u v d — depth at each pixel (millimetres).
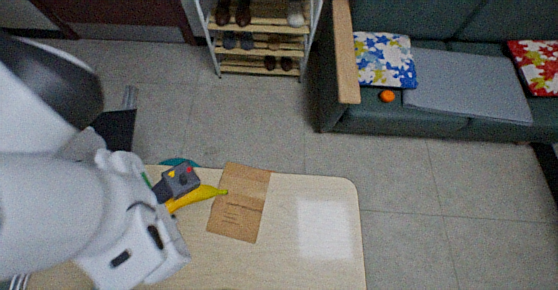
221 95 1694
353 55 1104
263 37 1525
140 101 1679
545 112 1149
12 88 193
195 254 644
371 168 1471
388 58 1155
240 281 617
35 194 151
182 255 311
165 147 1537
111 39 1893
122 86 1731
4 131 190
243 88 1716
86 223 186
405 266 1256
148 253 246
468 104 1146
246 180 719
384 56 1158
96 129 758
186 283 617
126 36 1846
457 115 1143
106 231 219
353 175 1454
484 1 1132
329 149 1523
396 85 1153
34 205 149
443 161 1485
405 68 1142
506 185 1423
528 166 1468
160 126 1598
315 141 1546
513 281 1225
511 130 1156
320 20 1575
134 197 254
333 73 1193
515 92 1170
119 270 240
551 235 1311
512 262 1260
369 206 1380
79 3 1571
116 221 227
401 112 1155
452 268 1251
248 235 657
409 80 1137
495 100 1156
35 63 199
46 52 212
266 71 1656
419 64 1247
